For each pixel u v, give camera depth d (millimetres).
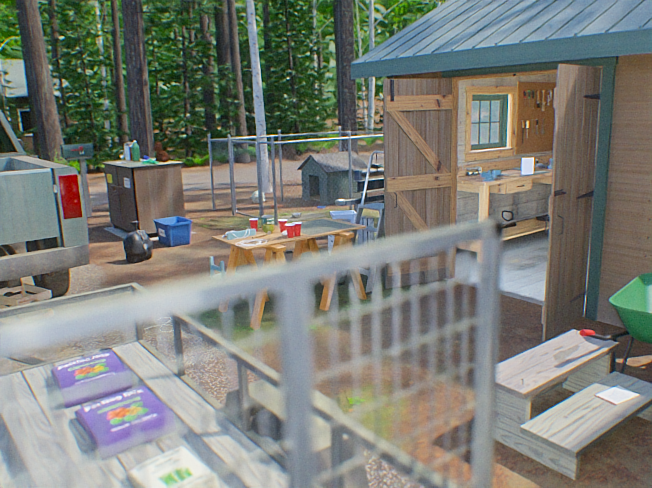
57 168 4481
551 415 2868
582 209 4315
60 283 5408
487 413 1164
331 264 853
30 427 2223
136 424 723
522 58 4401
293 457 878
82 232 4675
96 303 672
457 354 4043
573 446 2598
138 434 726
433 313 1032
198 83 18860
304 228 5145
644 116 4038
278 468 2052
